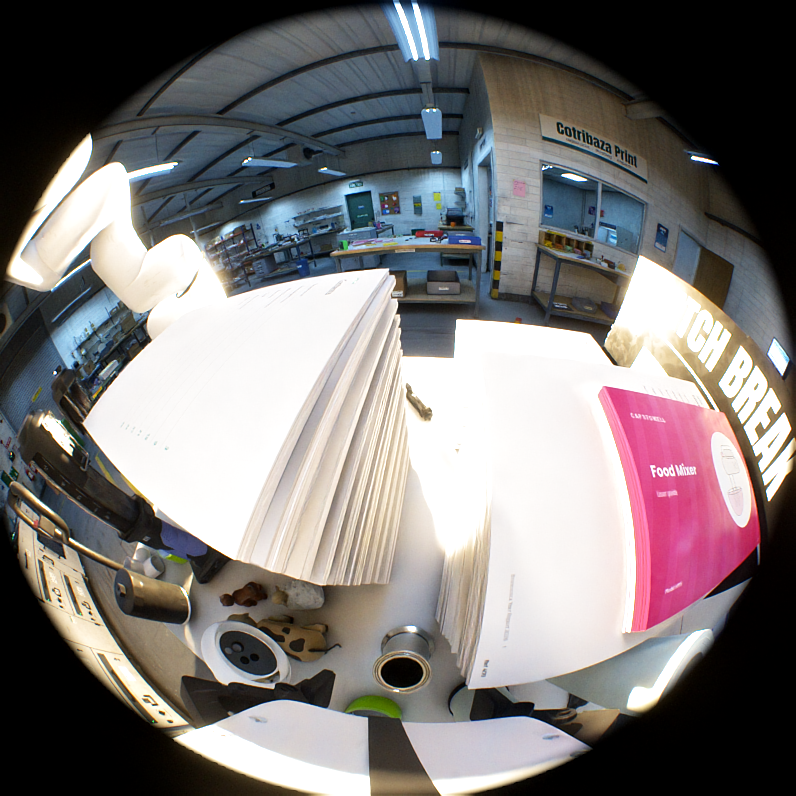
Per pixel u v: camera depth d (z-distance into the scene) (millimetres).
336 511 91
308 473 68
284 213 5980
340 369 94
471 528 141
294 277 5102
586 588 55
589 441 106
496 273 2578
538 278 2457
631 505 68
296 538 69
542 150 1171
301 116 1709
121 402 100
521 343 355
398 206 5591
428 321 2490
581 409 122
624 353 281
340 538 95
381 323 167
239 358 102
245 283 6252
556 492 91
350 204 5813
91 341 2787
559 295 2448
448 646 170
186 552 192
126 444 68
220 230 6332
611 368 146
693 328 116
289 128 2117
